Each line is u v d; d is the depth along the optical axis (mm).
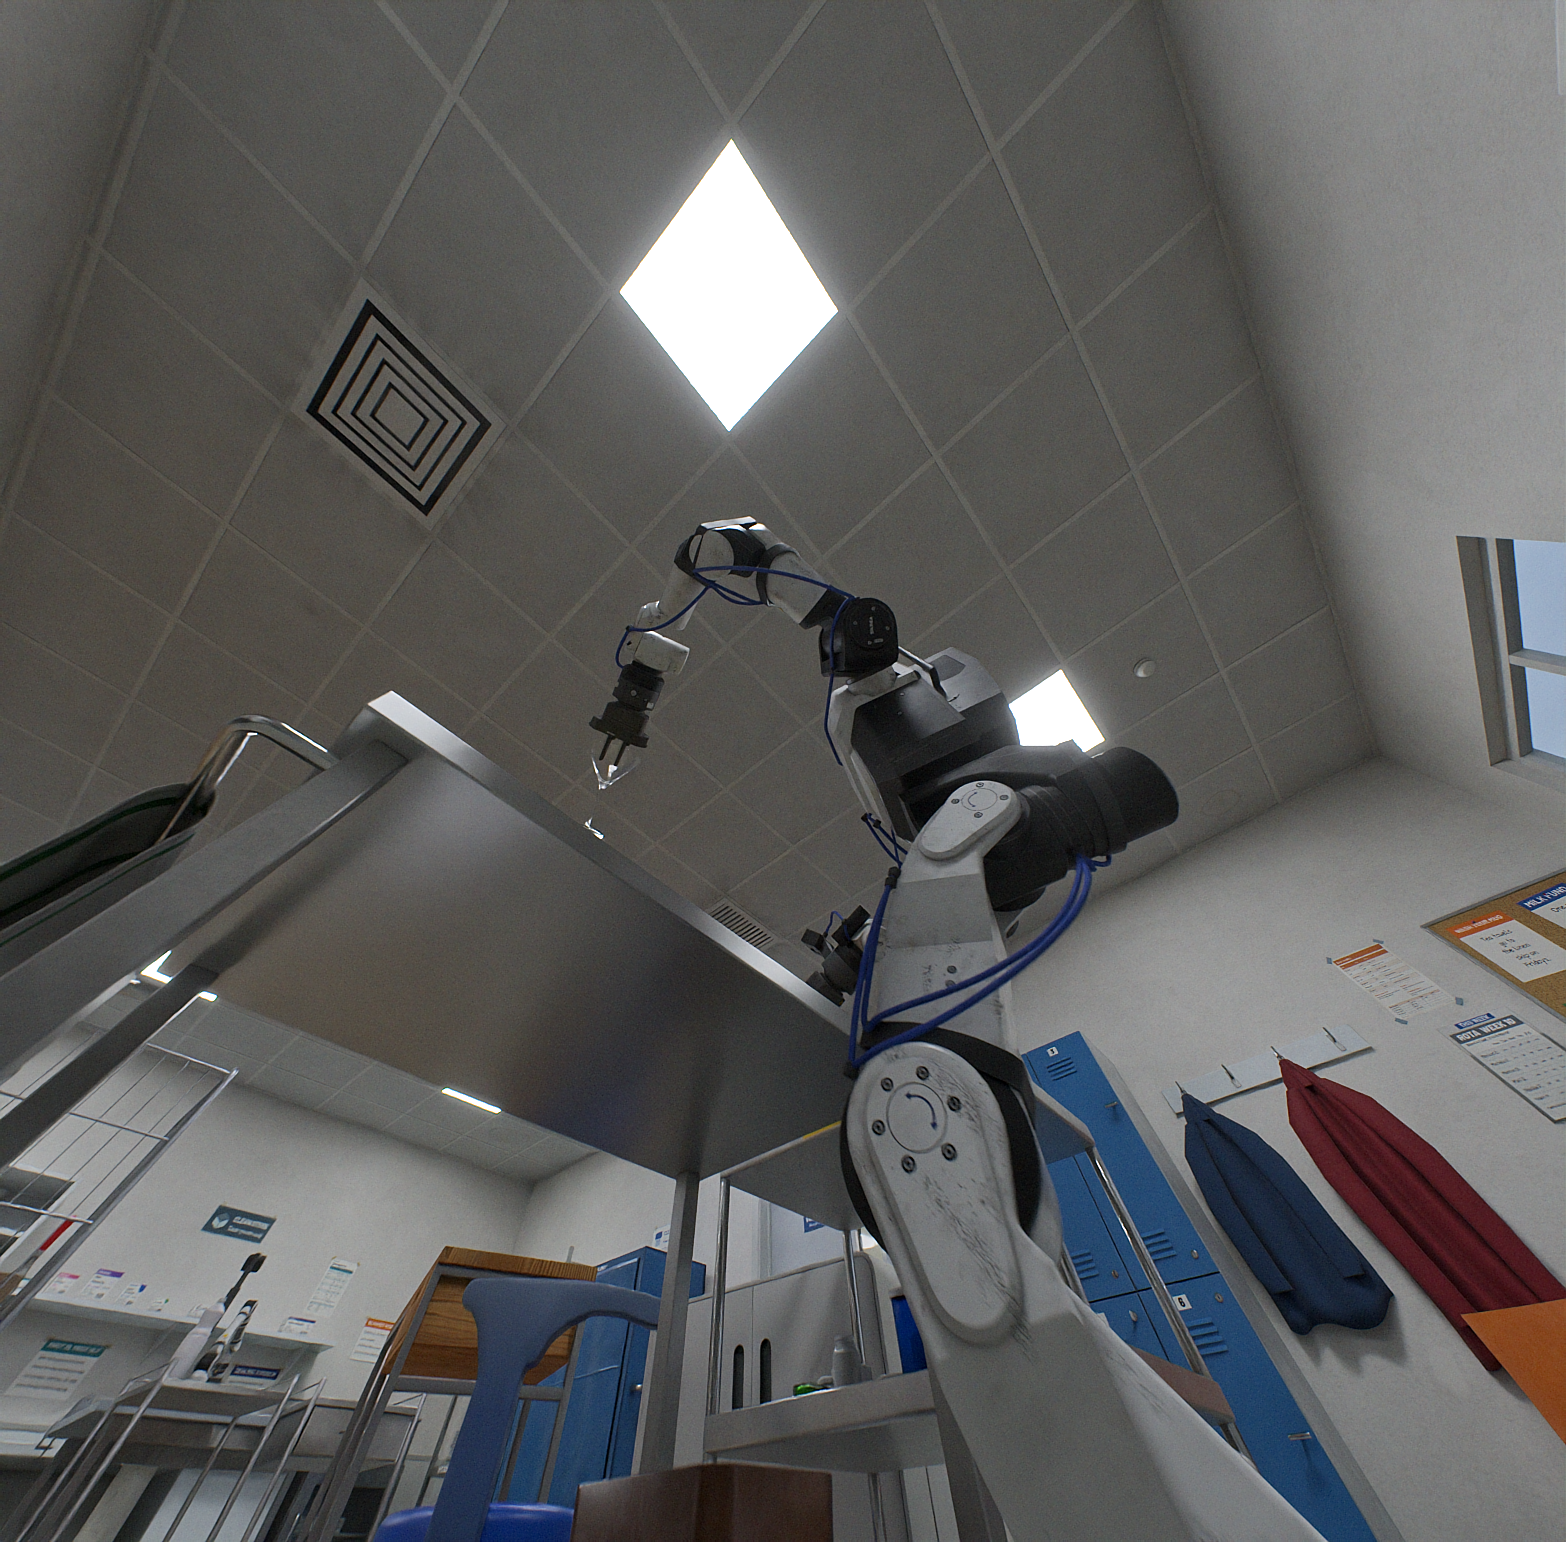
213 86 1428
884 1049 396
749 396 1826
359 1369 3696
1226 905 2716
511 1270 1510
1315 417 1793
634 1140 911
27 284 1569
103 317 1674
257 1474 2880
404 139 1488
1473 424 1435
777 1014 723
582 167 1526
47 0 1229
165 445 1861
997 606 2245
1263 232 1551
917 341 1759
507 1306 996
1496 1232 1572
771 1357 1242
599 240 1609
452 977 663
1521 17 965
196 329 1693
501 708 2441
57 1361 2913
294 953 631
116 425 1826
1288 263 1550
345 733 475
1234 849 2871
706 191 1557
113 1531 2328
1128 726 2579
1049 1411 231
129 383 1765
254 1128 4012
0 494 1925
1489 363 1323
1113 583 2205
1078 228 1622
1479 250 1206
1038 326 1746
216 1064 3950
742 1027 738
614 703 973
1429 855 2308
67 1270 3098
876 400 1844
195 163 1502
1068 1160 2112
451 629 2237
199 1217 3570
